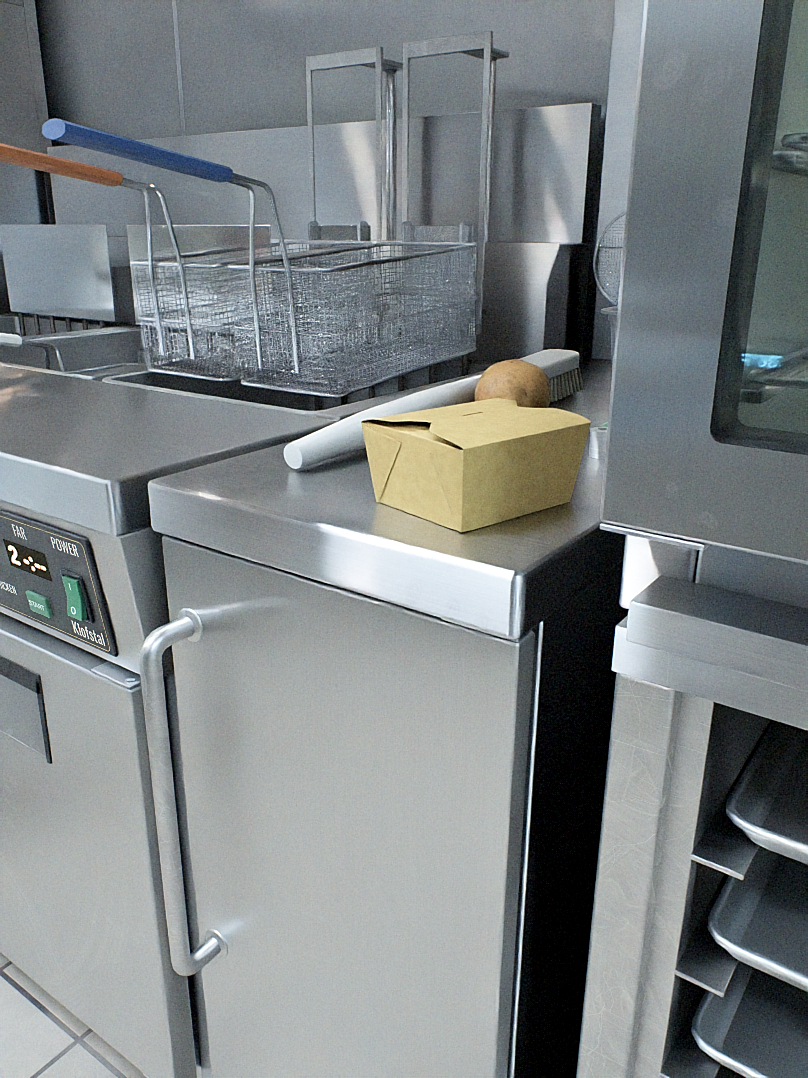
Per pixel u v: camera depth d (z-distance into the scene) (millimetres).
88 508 732
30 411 970
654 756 561
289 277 985
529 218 1362
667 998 630
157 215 1854
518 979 666
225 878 815
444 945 658
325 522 610
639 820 581
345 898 715
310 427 900
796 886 690
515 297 1293
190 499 680
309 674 666
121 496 720
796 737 707
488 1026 654
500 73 1413
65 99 2051
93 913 958
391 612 598
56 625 852
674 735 562
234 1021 877
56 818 949
